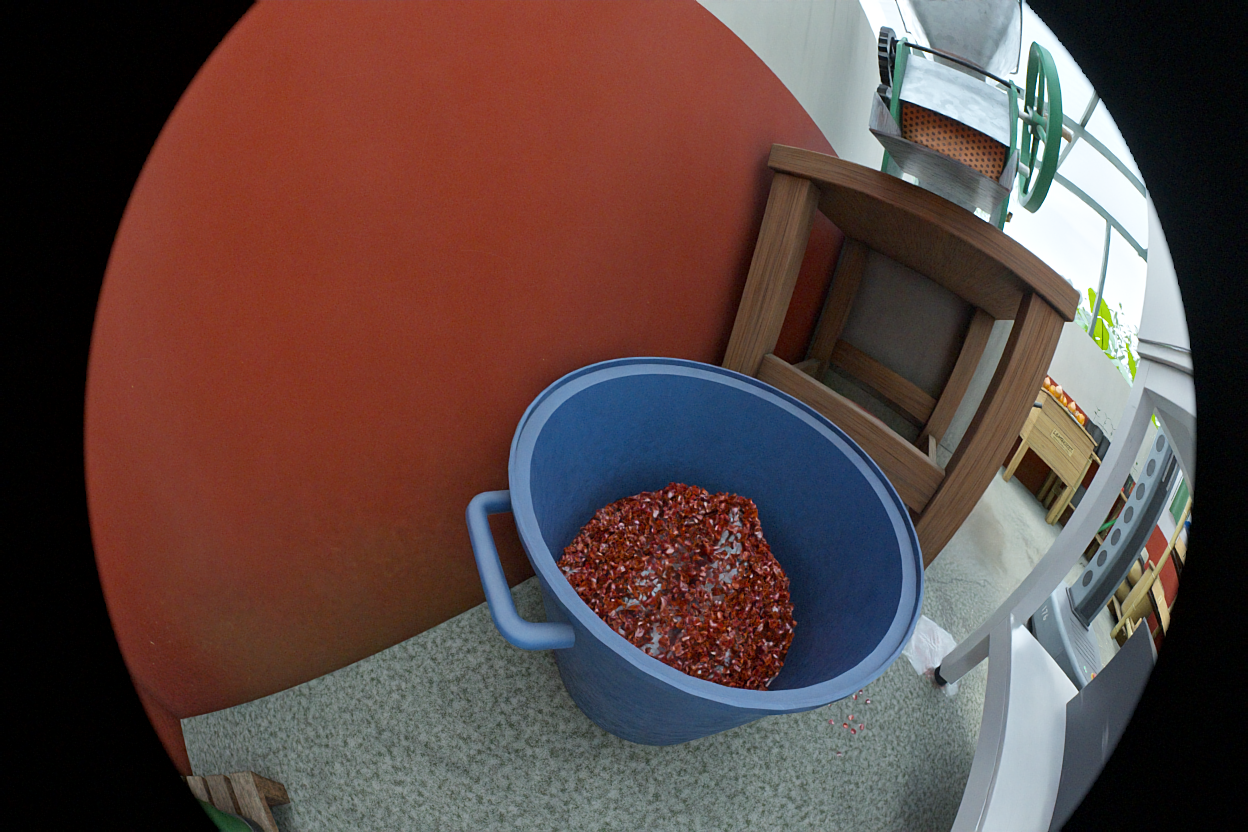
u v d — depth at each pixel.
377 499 0.277
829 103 0.431
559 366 0.373
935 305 0.656
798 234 0.417
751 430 0.468
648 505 0.435
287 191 0.104
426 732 0.297
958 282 0.457
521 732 0.343
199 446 0.106
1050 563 0.253
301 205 0.119
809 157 0.346
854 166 0.308
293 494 0.201
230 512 0.144
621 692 0.212
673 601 0.353
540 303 0.315
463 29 0.116
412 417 0.273
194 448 0.101
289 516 0.202
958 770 0.253
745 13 0.224
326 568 0.252
